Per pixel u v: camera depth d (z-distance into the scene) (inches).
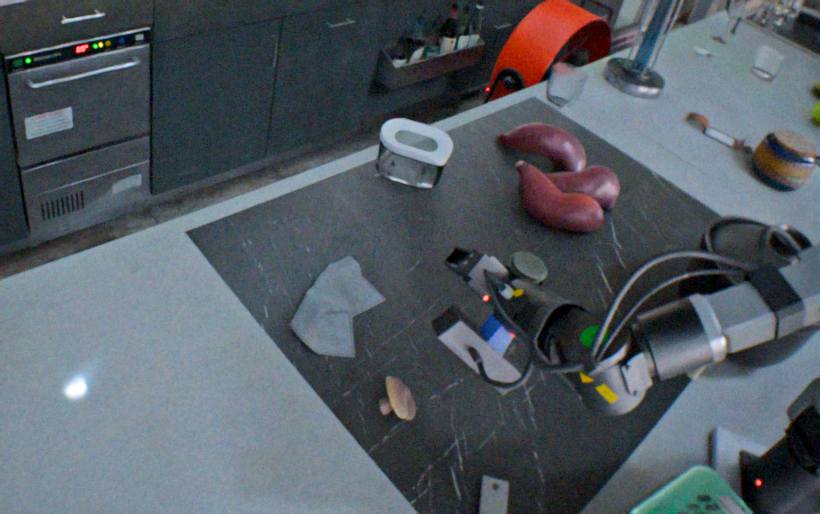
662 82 57.64
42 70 70.69
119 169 85.80
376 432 26.92
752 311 16.72
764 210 43.49
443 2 109.77
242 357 29.83
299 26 90.72
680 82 61.42
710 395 29.10
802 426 21.83
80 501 23.07
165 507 23.30
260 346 30.48
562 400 28.75
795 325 16.22
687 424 27.62
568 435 27.09
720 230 32.34
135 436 25.78
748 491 23.68
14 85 69.57
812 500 21.59
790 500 21.99
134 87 79.64
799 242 29.11
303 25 91.07
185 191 98.72
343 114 108.03
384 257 36.39
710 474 20.73
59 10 67.97
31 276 32.62
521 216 40.56
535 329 20.80
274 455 25.68
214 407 27.40
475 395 28.84
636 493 24.58
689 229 40.77
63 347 29.18
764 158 46.16
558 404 28.55
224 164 97.28
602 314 19.44
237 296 33.00
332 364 29.89
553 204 38.47
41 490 23.22
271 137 100.28
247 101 92.81
